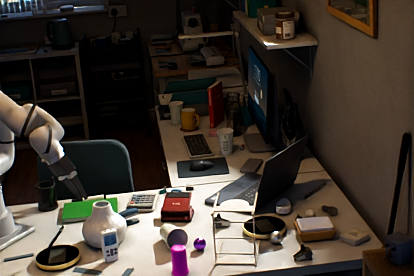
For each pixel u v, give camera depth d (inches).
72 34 233.06
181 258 89.24
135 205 109.34
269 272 90.10
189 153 130.01
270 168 102.95
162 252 96.36
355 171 106.15
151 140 227.93
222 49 209.82
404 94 83.98
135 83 224.97
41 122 96.88
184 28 207.51
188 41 208.79
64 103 240.04
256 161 123.43
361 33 96.95
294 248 94.84
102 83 223.64
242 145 131.64
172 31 236.66
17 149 227.47
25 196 192.35
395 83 86.46
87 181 119.20
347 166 109.95
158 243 98.88
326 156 121.56
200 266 92.11
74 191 98.59
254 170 119.85
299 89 135.91
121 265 93.80
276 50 153.02
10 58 218.08
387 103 89.88
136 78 224.22
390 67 87.55
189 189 115.15
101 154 117.52
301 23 129.07
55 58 234.88
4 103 94.87
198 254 95.14
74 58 235.63
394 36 85.19
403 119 85.11
